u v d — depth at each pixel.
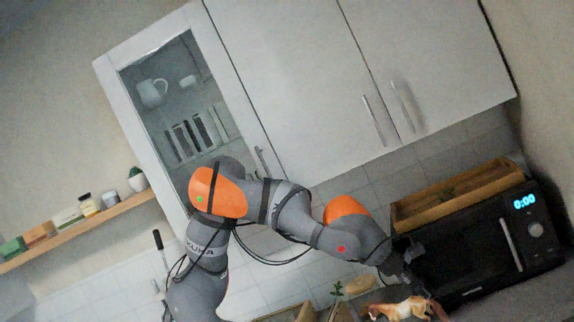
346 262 1.975
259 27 1.508
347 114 1.526
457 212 1.484
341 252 1.296
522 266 1.455
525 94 1.379
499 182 1.456
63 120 2.047
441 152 1.820
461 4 1.398
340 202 1.333
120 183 2.068
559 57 0.977
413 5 1.421
